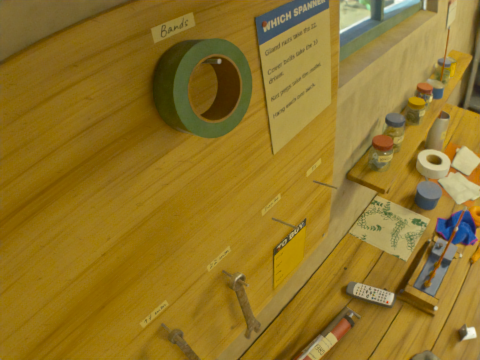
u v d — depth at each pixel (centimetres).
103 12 29.9
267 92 54.7
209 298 67.5
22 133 28.1
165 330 59.9
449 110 190.3
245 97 42.3
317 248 114.6
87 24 28.7
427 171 149.0
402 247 125.4
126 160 39.5
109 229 41.4
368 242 129.0
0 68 23.8
